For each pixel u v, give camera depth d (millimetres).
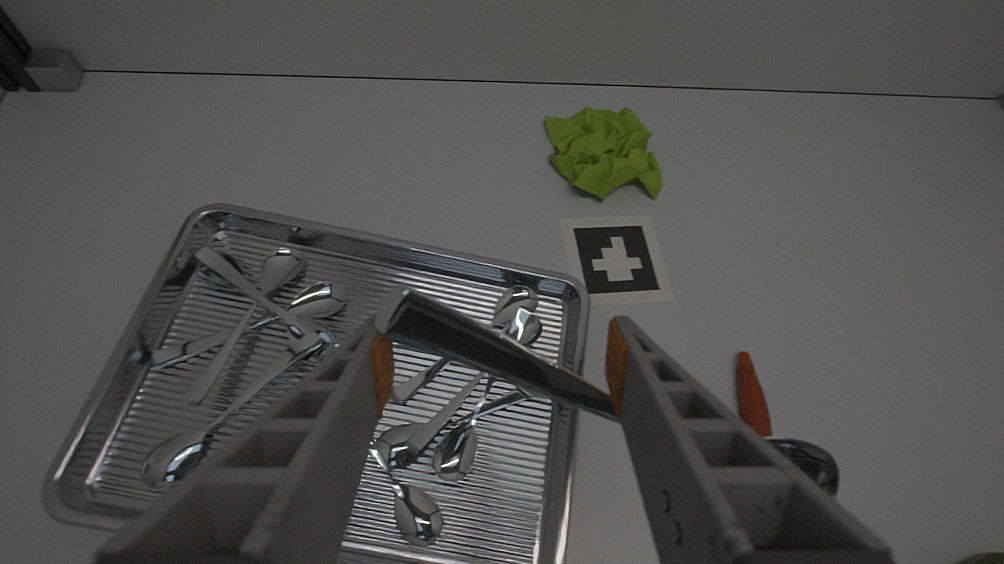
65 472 330
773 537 83
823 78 619
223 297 418
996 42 597
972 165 616
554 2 495
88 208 438
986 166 619
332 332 392
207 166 472
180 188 458
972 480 433
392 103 537
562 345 438
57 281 406
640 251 494
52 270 410
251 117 504
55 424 360
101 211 438
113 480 349
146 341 383
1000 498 429
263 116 507
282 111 513
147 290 388
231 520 80
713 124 587
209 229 434
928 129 636
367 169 495
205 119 496
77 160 457
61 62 471
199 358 393
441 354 128
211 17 470
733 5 518
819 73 612
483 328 129
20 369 373
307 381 104
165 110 495
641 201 522
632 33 535
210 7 462
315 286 424
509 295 445
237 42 495
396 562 343
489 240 477
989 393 475
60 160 455
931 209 573
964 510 421
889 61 606
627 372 121
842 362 469
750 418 414
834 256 523
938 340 494
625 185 529
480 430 397
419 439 376
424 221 477
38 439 355
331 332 393
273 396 388
